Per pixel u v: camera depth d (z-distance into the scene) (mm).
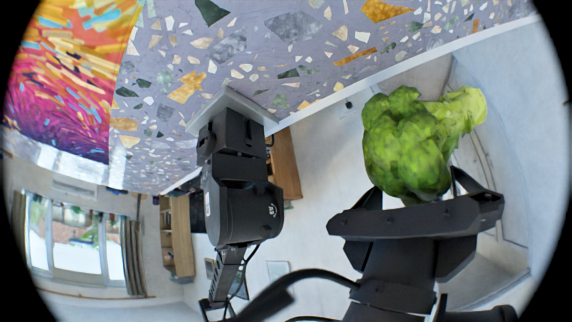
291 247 1160
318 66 211
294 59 196
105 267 1113
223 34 146
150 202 2223
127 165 371
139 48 122
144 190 640
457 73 1054
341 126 1201
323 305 865
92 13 52
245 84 222
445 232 52
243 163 226
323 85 248
